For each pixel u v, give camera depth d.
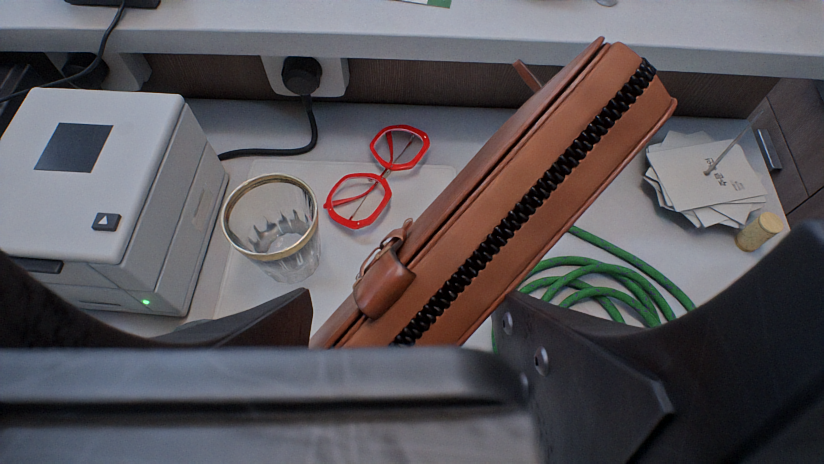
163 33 0.431
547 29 0.433
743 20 0.445
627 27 0.436
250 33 0.430
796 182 1.169
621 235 0.514
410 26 0.432
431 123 0.585
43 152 0.390
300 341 0.133
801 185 1.153
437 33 0.428
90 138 0.397
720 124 0.592
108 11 0.438
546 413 0.101
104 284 0.393
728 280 0.491
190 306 0.469
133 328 0.458
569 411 0.088
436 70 0.552
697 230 0.518
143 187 0.378
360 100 0.599
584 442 0.082
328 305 0.467
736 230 0.519
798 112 1.168
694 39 0.430
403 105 0.598
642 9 0.449
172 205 0.421
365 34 0.428
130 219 0.364
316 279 0.480
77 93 0.422
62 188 0.374
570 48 0.432
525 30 0.431
